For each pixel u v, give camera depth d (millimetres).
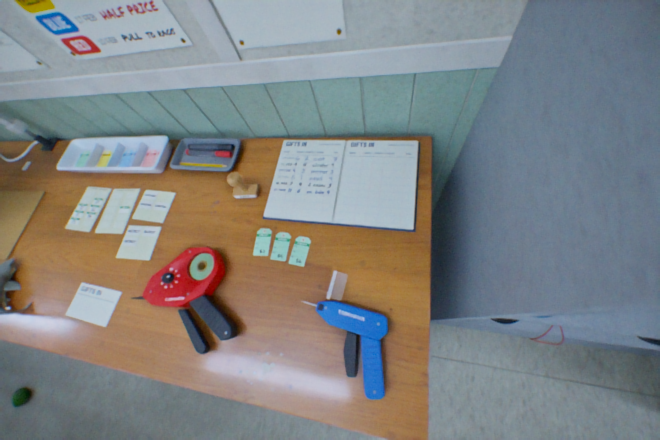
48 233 695
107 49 500
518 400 1066
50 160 812
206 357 490
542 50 292
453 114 523
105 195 704
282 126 635
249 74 502
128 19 437
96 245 646
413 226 502
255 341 483
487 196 427
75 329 569
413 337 434
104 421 1366
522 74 336
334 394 427
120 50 498
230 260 556
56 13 446
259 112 600
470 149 542
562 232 237
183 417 1296
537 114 293
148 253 604
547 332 745
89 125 756
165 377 492
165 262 587
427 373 412
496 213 386
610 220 186
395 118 556
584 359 1073
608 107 195
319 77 485
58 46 513
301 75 486
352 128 605
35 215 732
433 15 368
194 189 650
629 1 183
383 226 509
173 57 498
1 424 1473
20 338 589
